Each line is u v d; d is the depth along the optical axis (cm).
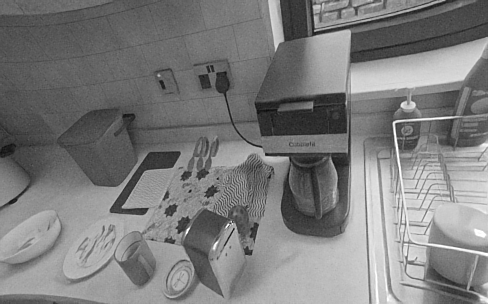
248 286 68.8
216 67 97.4
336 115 53.4
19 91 139.7
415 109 78.4
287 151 61.9
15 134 161.3
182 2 89.6
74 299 82.7
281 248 73.3
